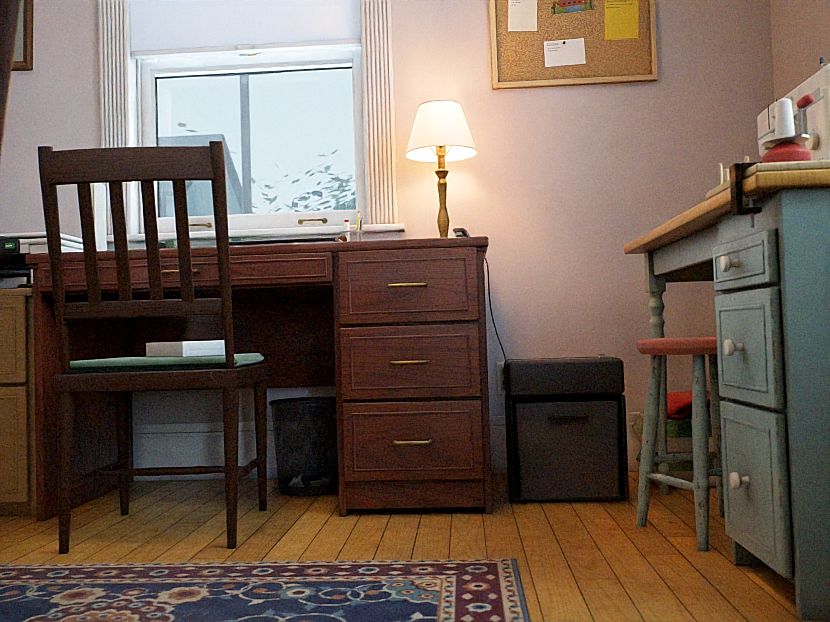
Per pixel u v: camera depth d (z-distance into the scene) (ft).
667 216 9.092
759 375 4.628
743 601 4.630
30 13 9.635
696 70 9.125
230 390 6.260
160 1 9.648
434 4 9.361
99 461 8.471
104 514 7.563
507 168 9.238
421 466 7.057
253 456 9.272
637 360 9.062
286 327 9.206
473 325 7.066
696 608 4.539
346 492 7.158
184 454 9.330
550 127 9.219
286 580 5.243
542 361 7.514
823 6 7.784
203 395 9.397
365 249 7.169
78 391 6.264
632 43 9.146
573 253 9.152
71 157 6.043
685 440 7.965
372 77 9.316
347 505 7.153
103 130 9.523
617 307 9.097
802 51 8.286
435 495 7.102
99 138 9.591
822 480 4.321
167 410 9.422
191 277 6.182
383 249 7.162
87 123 9.608
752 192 4.482
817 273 4.359
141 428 9.396
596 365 7.452
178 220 6.106
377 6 9.354
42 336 7.408
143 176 6.015
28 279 8.236
